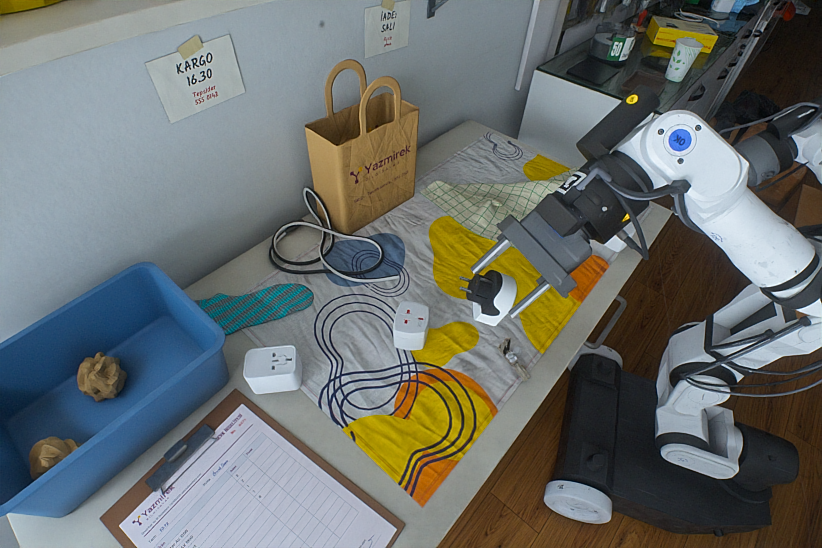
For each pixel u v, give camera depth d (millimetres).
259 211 827
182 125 621
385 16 805
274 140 765
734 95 3596
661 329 1844
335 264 816
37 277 570
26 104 463
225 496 531
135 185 613
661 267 2106
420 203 951
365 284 785
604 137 472
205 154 675
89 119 522
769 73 4025
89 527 500
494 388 652
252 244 859
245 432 588
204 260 785
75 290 623
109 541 492
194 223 727
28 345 562
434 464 572
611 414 1369
